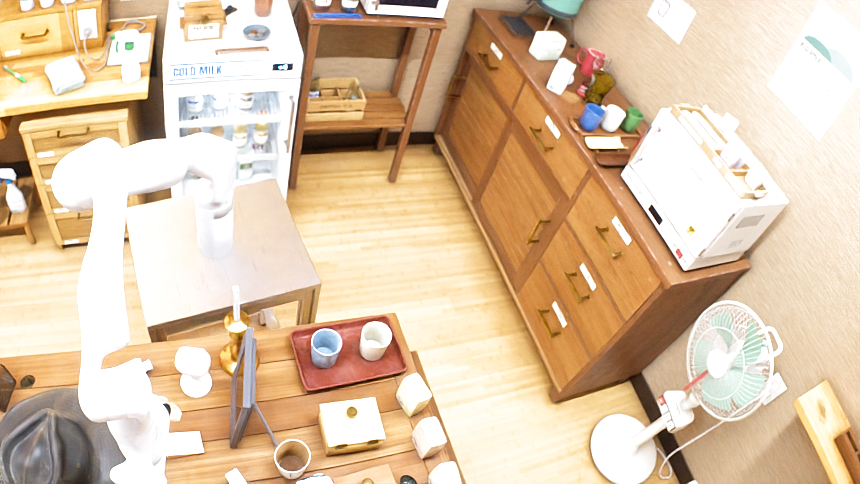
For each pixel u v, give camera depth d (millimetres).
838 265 1335
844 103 1244
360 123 2335
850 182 1268
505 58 2157
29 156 1536
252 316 2025
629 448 1966
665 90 1935
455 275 2410
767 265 1597
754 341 1363
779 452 1544
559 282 1997
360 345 1203
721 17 1618
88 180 655
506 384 2121
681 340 1993
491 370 2146
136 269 1208
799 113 1405
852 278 1289
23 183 1904
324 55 2294
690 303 1718
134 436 666
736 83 1620
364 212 2509
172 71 1555
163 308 1167
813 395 1317
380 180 2669
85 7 1506
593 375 1956
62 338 1721
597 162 1740
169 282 1213
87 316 622
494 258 2458
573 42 2286
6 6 1413
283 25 1791
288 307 2094
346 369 1186
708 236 1406
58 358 998
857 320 1274
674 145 1485
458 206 2690
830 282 1366
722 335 1501
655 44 1938
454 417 1976
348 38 2265
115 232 670
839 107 1263
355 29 2239
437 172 2811
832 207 1340
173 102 1642
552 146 1945
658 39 1918
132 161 812
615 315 1726
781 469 1529
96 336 618
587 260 1838
